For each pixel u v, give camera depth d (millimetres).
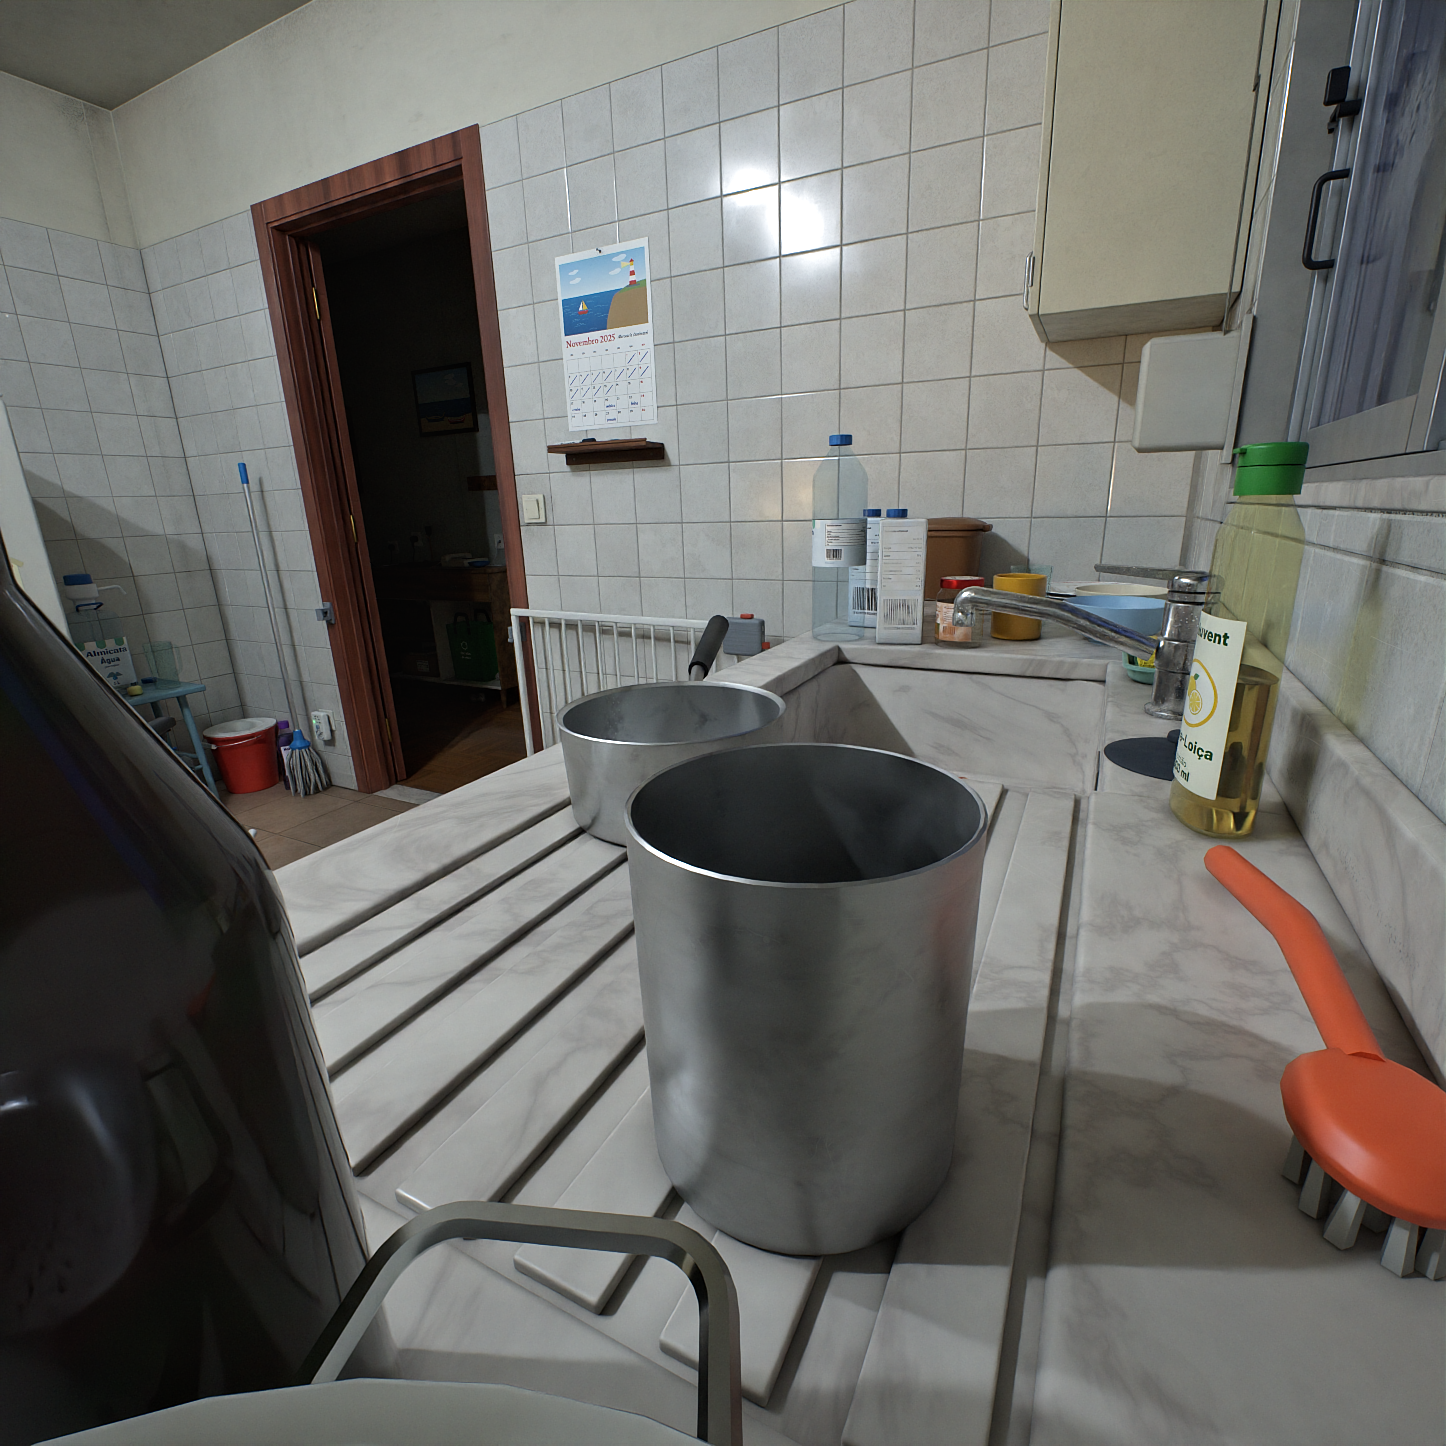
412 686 4582
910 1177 212
